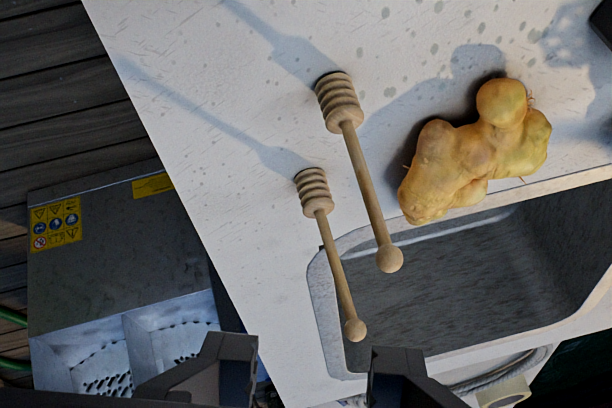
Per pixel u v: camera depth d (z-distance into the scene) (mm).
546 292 810
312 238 472
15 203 1763
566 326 821
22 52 1351
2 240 1897
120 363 1687
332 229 468
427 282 836
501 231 858
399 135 389
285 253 482
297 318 593
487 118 357
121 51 287
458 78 357
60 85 1450
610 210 633
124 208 1662
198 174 376
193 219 414
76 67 1418
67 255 1613
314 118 357
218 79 315
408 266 847
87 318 1518
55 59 1386
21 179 1686
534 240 826
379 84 346
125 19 273
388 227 482
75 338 1611
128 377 1675
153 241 1600
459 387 1269
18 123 1518
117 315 1518
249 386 177
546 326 798
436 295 827
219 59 304
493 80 356
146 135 1656
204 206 405
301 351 671
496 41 339
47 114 1515
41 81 1428
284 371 712
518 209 846
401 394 171
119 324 1599
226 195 400
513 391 1298
